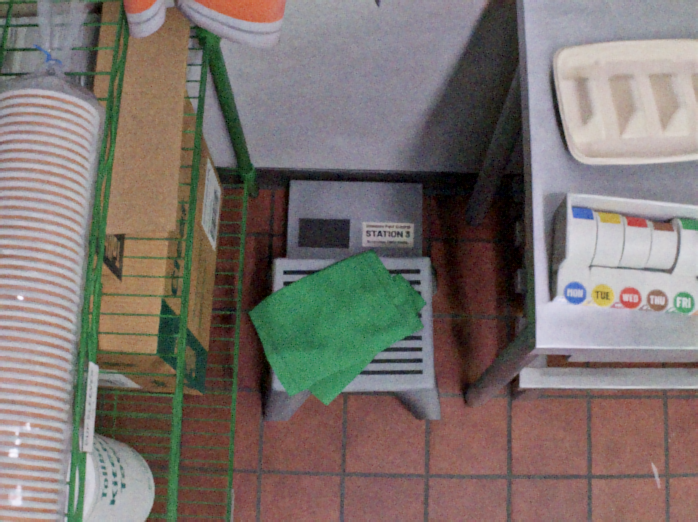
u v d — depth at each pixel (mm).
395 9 1266
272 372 1621
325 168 1859
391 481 1788
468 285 1895
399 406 1829
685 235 927
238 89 1523
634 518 1762
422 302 1645
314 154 1790
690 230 930
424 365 1620
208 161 1604
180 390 1167
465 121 1620
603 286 942
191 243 1220
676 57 1048
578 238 928
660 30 1063
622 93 1017
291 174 1885
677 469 1787
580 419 1818
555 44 1057
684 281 943
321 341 1611
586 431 1811
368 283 1650
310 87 1510
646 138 1023
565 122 1006
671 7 1072
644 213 960
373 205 1880
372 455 1802
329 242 1859
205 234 1609
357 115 1611
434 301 1886
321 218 1873
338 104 1570
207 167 1597
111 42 1047
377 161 1815
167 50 1030
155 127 1005
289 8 1271
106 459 905
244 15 760
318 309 1639
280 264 1671
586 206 958
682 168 1015
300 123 1650
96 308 767
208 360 1856
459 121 1621
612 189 1008
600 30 1063
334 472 1795
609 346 960
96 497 847
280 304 1646
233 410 1681
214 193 1688
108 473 894
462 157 1781
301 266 1670
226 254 1916
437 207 1941
